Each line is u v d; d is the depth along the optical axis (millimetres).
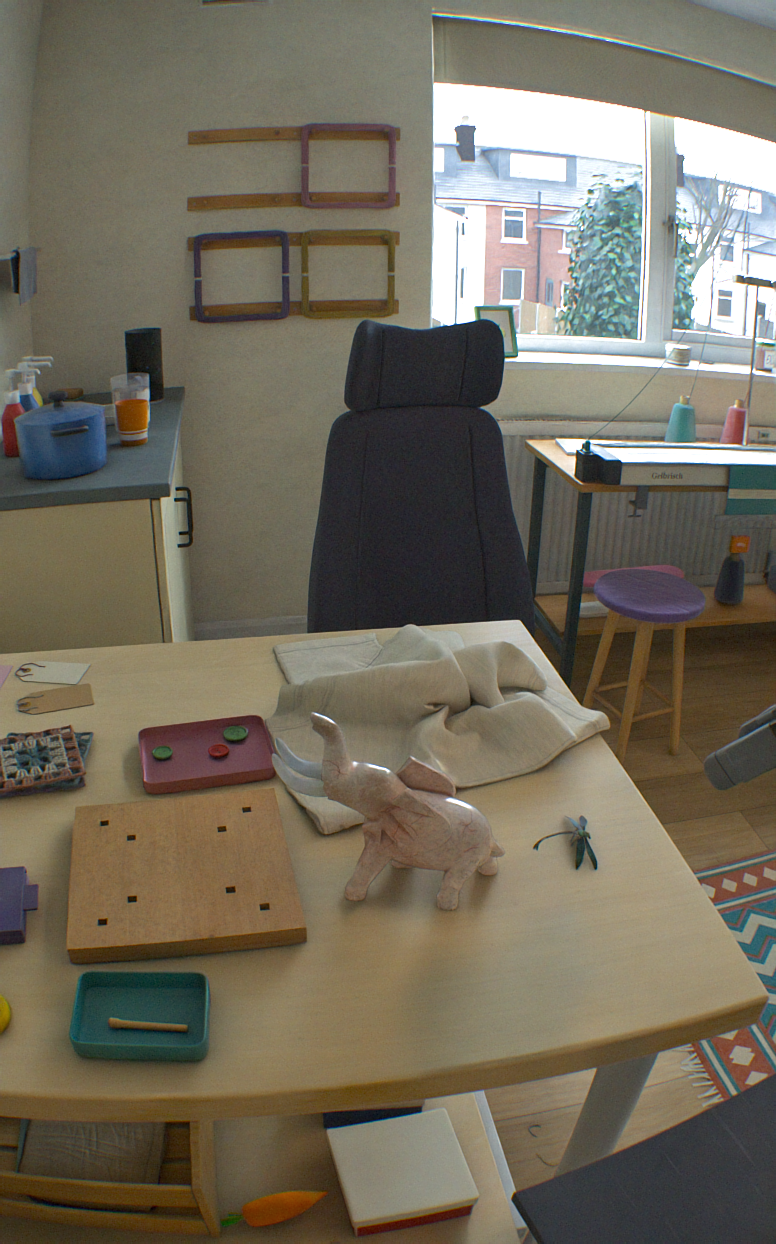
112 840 770
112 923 676
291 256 2465
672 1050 1511
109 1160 965
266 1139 1046
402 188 2413
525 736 918
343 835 815
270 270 2476
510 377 2736
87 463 1713
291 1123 1073
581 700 2704
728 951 663
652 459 2265
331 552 1701
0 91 1709
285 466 2762
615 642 3052
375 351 1564
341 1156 963
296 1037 603
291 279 2498
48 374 2505
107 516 1674
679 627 2262
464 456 1733
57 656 1122
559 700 1021
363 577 1769
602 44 2271
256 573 2909
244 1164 1005
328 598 1703
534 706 931
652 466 2259
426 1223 915
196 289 2426
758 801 2219
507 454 2776
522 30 2230
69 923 672
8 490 1648
